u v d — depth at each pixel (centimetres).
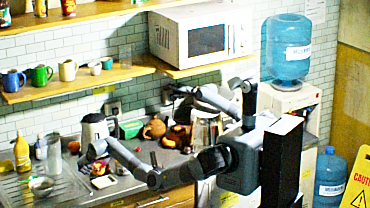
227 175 254.8
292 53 360.2
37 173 310.1
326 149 419.0
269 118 272.1
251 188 253.1
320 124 435.6
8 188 296.4
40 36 309.5
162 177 258.4
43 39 310.9
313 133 390.4
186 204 319.8
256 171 252.9
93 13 295.7
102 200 288.5
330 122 440.4
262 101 381.0
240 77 247.6
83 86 304.0
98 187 293.4
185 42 311.3
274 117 276.3
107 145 281.4
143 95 352.4
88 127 312.9
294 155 252.1
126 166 275.5
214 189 325.0
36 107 321.0
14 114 315.9
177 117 367.8
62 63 302.5
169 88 358.0
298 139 251.8
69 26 315.8
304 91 374.9
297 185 262.0
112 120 347.3
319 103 380.4
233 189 255.5
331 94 431.5
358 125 417.1
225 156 246.2
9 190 294.9
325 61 417.9
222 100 318.2
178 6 334.3
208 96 320.9
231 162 246.2
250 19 327.4
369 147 380.5
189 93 334.8
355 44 403.4
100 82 308.1
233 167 248.0
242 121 256.0
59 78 307.6
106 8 303.7
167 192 310.8
